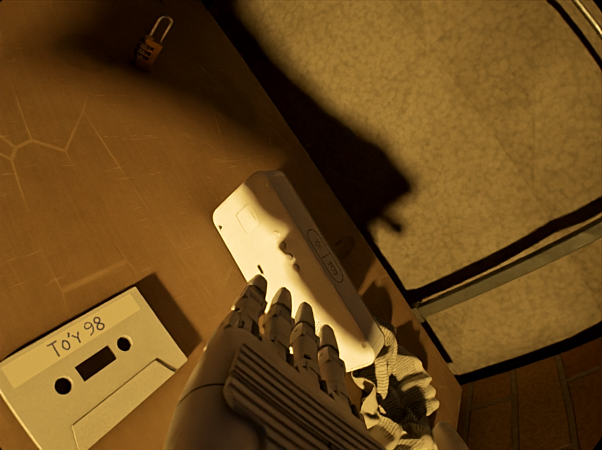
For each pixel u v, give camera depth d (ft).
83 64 0.957
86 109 0.884
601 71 1.226
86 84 0.928
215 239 0.989
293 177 1.541
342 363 0.595
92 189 0.779
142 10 1.369
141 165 0.931
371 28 1.748
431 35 1.621
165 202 0.926
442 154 1.717
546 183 1.525
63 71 0.885
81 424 0.495
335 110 1.986
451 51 1.581
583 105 1.315
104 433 0.513
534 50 1.344
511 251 1.653
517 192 1.600
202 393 0.274
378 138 1.859
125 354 0.616
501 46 1.433
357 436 0.337
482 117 1.607
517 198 1.611
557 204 1.502
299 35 1.912
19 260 0.581
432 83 1.677
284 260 0.889
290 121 2.150
